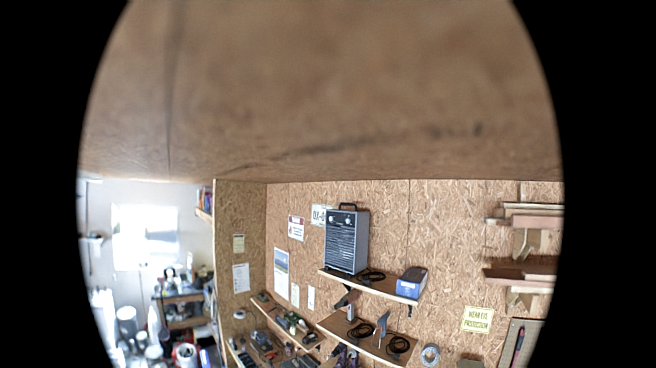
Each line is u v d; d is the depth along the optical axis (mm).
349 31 143
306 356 1523
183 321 2320
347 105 292
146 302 2168
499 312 593
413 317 987
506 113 179
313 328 1570
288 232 1893
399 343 945
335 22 135
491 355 573
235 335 1851
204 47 145
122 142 357
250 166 956
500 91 145
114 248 1764
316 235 1614
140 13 71
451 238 865
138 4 63
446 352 792
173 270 2558
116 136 299
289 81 231
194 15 103
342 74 212
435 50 138
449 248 869
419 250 1003
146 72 143
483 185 734
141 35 92
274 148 588
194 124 349
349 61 187
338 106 298
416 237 1022
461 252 814
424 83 196
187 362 1589
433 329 881
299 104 298
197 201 2953
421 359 860
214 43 144
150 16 80
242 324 1936
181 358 1556
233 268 1892
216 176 1518
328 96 269
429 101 233
